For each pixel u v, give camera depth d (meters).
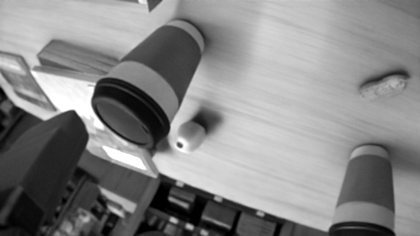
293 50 0.221
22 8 0.301
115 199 1.969
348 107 0.245
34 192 0.058
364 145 0.272
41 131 0.088
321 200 0.404
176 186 1.833
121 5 0.194
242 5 0.206
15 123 2.661
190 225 1.711
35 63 0.405
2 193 0.053
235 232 1.691
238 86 0.279
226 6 0.212
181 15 0.234
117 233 5.406
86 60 0.312
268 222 1.712
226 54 0.252
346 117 0.255
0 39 0.391
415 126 0.227
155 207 1.941
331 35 0.197
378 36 0.180
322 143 0.299
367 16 0.172
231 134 0.351
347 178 0.258
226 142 0.370
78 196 3.997
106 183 1.871
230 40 0.238
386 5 0.160
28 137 0.089
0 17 0.337
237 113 0.314
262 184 0.430
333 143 0.292
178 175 0.529
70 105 0.354
